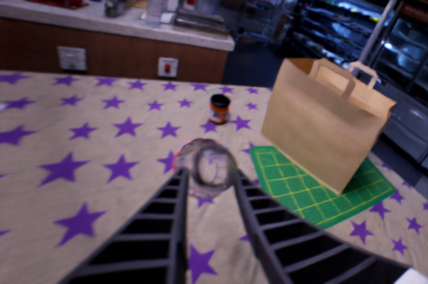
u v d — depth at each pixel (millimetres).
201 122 424
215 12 926
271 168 444
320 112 458
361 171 632
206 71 689
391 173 711
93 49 242
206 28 614
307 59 581
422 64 2370
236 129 492
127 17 347
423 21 2352
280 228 57
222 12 5073
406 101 2469
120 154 182
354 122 434
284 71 469
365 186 568
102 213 96
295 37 4104
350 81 403
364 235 392
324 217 391
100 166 134
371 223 438
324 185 489
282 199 378
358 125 433
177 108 397
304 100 467
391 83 2615
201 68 662
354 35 3918
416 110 2386
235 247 223
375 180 621
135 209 144
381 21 733
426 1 2471
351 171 461
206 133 406
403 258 362
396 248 386
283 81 476
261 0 5656
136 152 216
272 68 3079
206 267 160
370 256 51
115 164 162
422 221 519
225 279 163
